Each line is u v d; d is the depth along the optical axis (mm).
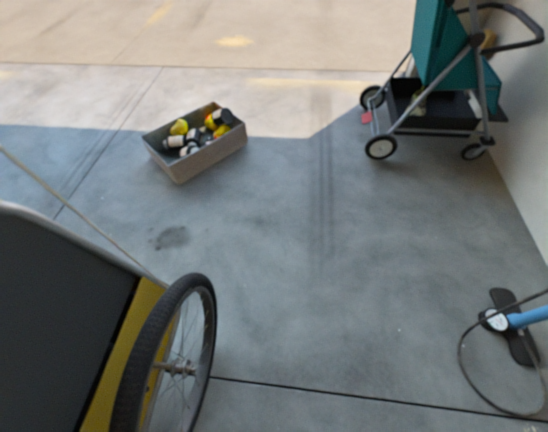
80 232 1249
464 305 1001
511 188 1298
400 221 1228
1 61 2319
